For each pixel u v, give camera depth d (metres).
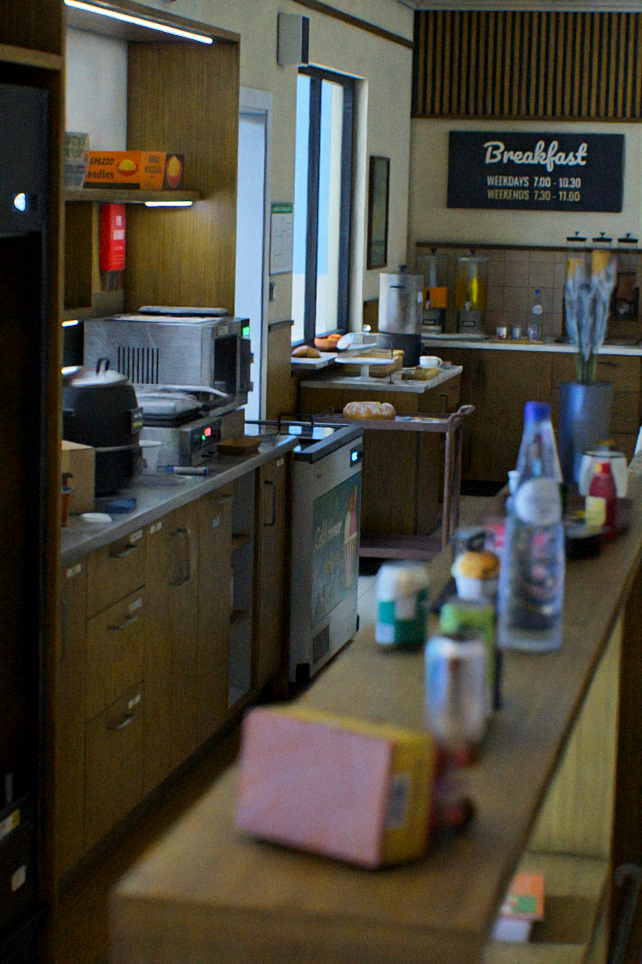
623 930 4.302
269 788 1.958
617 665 3.359
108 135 7.053
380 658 2.758
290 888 1.844
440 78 12.728
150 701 5.794
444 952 1.768
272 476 7.080
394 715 2.461
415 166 12.841
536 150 12.650
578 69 12.537
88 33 6.792
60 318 4.465
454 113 12.727
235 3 8.624
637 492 4.360
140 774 5.737
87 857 5.478
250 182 9.266
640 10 12.417
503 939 3.013
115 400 5.706
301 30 9.339
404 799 1.903
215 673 6.476
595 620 3.039
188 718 6.194
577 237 12.435
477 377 12.245
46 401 4.468
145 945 1.825
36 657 4.522
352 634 8.201
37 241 4.400
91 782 5.313
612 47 12.479
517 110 12.658
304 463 7.306
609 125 12.564
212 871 1.884
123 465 5.749
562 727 2.425
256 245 9.298
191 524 6.111
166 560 5.875
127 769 5.614
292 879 1.868
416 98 12.777
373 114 11.642
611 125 12.561
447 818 1.978
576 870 3.338
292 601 7.380
